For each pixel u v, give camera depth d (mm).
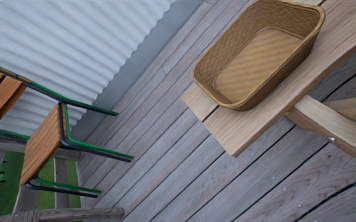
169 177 1080
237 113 470
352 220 621
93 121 1696
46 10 1091
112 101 1657
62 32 1189
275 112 418
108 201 1313
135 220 1116
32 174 1026
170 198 1028
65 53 1261
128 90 1660
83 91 1488
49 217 870
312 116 403
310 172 708
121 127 1533
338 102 417
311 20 387
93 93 1547
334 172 670
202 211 899
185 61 1353
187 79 1276
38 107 1414
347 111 351
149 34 1441
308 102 417
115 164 1412
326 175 679
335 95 748
